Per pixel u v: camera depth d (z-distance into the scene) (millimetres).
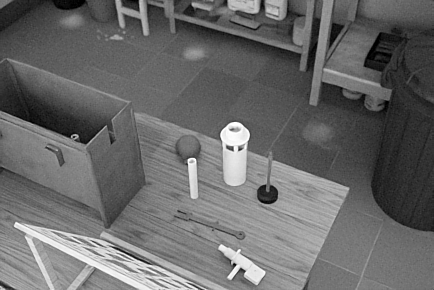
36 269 1165
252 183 1329
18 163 1242
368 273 2052
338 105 2744
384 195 2203
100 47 3142
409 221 2167
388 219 2230
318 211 1264
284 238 1212
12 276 1154
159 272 1051
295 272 1149
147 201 1294
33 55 3097
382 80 1954
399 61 1895
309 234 1218
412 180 2008
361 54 2636
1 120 1131
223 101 2781
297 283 1131
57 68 3005
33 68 1231
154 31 3252
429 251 2117
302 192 1306
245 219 1251
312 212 1262
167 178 1345
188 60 3038
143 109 2746
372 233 2182
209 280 1139
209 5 3067
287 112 2712
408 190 2056
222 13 3119
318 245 1197
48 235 907
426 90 1741
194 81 2902
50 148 1099
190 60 3038
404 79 1827
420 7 2746
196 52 3088
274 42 2916
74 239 999
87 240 1069
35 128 1091
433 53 1813
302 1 3057
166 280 978
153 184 1332
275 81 2891
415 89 1779
